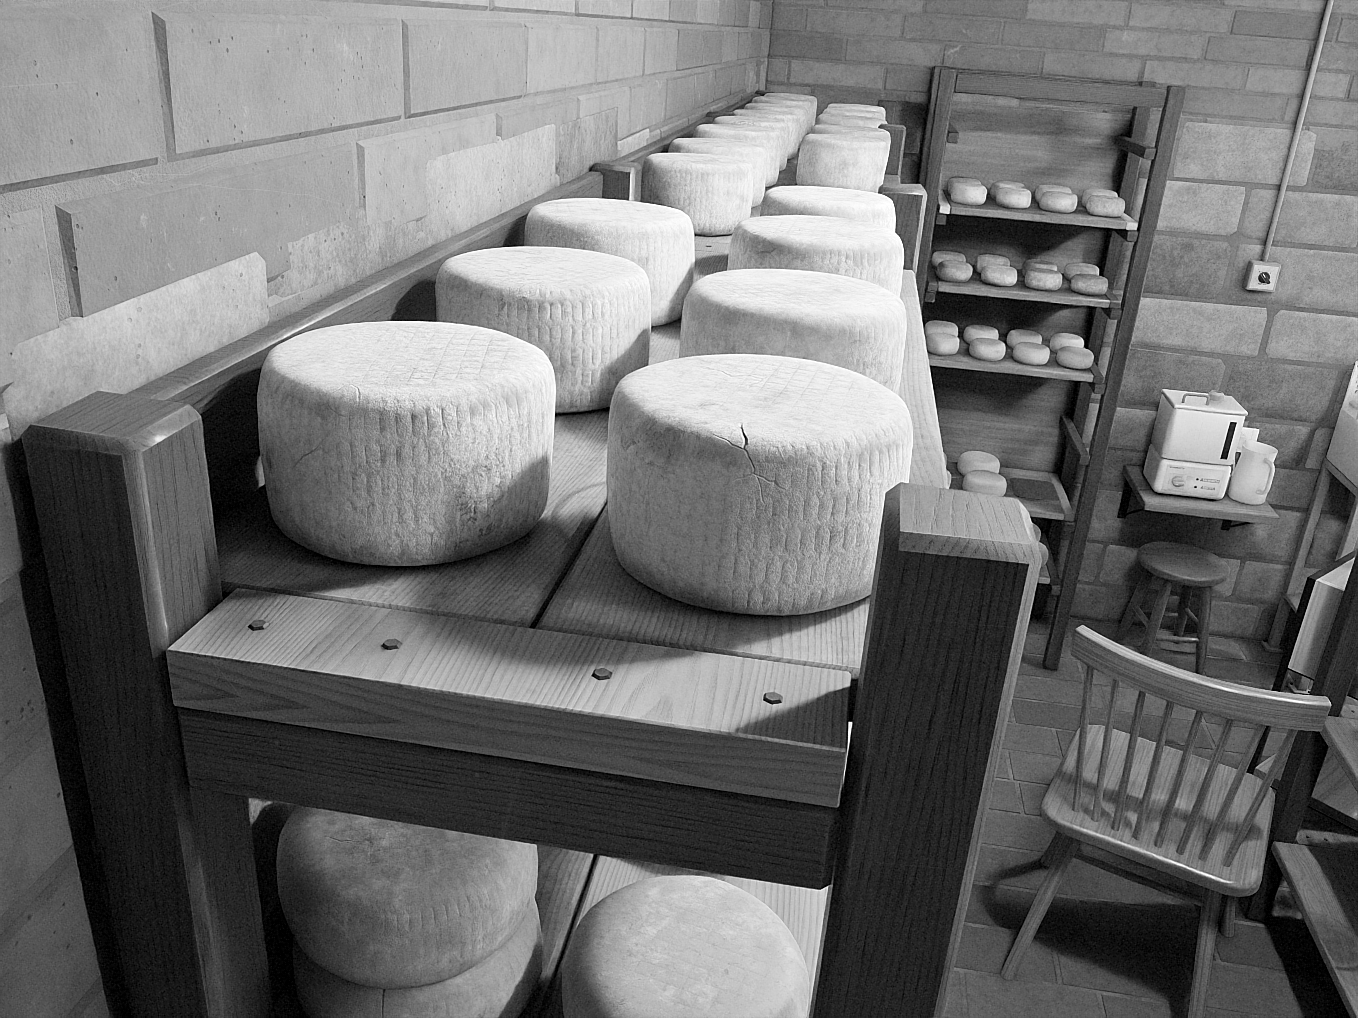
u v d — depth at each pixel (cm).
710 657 47.2
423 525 51.5
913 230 127.2
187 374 52.5
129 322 50.0
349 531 51.2
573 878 82.7
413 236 82.0
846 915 44.8
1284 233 334.4
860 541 49.6
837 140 179.1
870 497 49.2
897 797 42.3
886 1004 46.4
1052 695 346.2
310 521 51.8
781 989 65.3
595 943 67.6
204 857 50.9
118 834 50.1
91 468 42.7
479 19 90.6
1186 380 355.8
